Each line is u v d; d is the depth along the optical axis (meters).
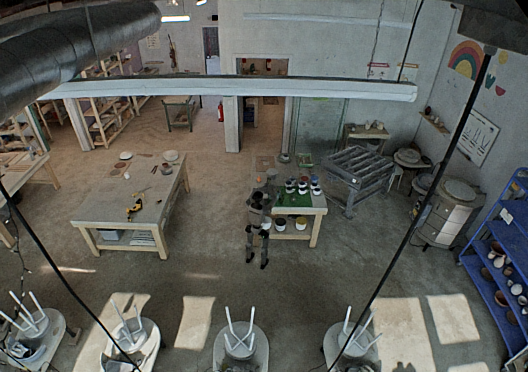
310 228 4.545
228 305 3.473
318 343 3.107
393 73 5.212
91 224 3.512
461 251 4.157
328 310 3.432
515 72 3.267
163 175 4.296
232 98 5.601
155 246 3.891
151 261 3.980
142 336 2.621
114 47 1.320
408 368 2.846
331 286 3.704
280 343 3.108
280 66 9.206
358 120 5.868
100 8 1.878
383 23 3.401
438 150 5.221
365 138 6.139
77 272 3.775
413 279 3.776
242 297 3.564
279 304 3.494
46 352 2.502
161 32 8.515
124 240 3.963
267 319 3.336
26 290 3.482
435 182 0.626
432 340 3.082
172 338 3.122
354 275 3.841
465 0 0.377
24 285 3.540
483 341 3.011
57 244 4.160
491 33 0.381
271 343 3.107
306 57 5.079
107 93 1.154
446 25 4.583
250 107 7.526
